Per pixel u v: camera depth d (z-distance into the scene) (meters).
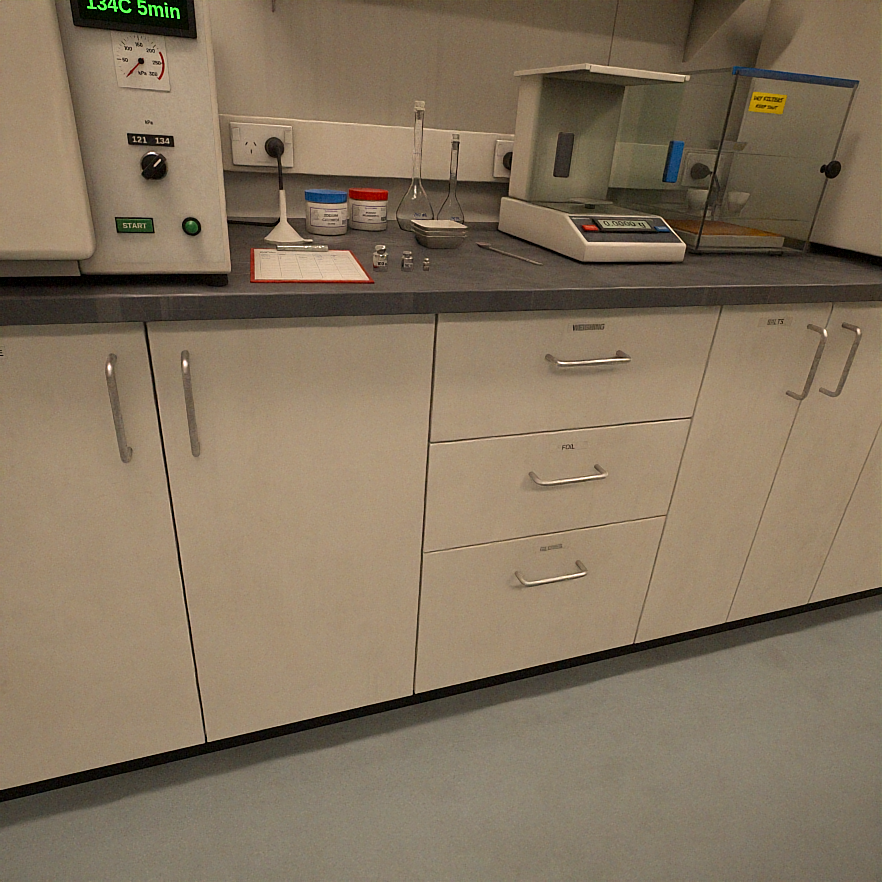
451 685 1.343
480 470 1.031
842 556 1.494
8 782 0.993
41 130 0.613
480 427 0.994
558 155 1.063
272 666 1.067
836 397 1.240
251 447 0.882
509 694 1.372
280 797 1.131
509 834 1.098
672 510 1.227
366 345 0.872
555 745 1.264
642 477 1.160
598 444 1.090
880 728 1.354
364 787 1.158
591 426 1.068
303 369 0.857
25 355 0.738
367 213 1.234
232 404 0.846
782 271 1.144
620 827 1.122
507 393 0.983
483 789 1.170
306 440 0.905
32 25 0.577
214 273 0.769
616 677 1.435
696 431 1.154
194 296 0.743
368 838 1.076
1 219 0.633
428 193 1.430
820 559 1.469
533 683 1.404
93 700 0.978
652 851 1.088
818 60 1.328
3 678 0.911
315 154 1.274
